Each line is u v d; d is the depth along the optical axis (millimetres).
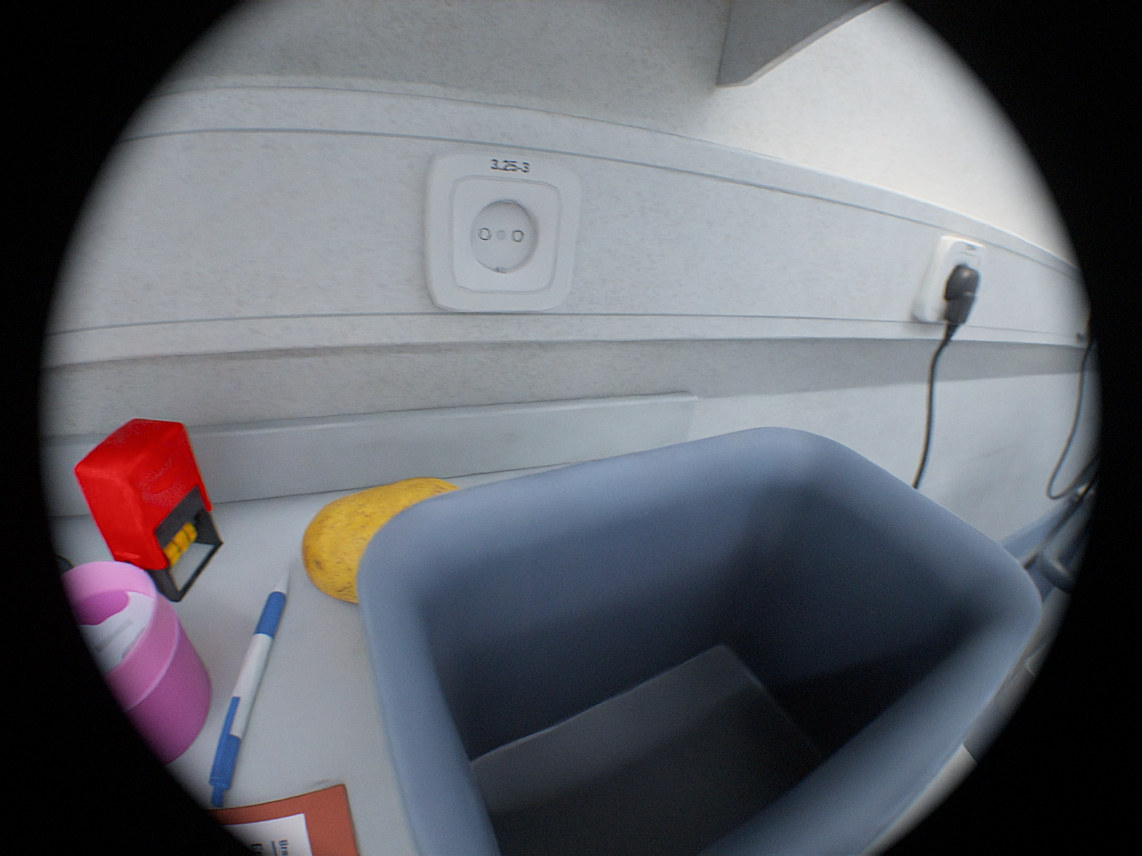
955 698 105
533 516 161
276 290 230
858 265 368
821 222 332
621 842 173
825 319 384
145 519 214
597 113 299
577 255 280
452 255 244
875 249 366
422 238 245
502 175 232
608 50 280
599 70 285
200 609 243
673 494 189
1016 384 739
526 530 160
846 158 383
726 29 296
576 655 196
